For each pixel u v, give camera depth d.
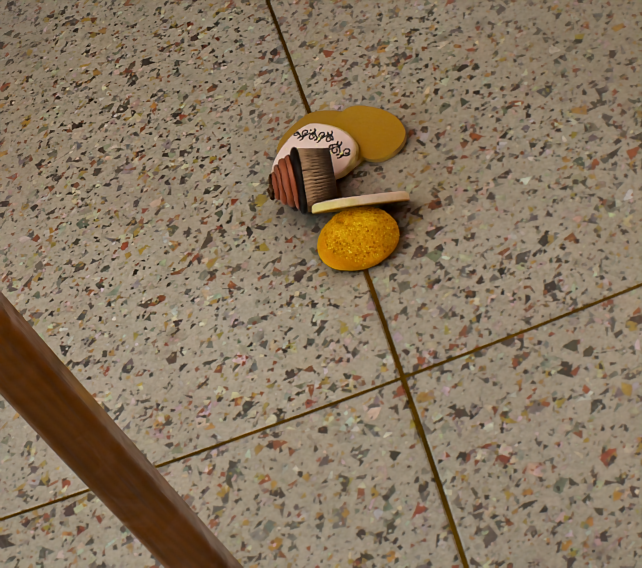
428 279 1.405
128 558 1.289
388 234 1.441
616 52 1.543
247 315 1.468
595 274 1.321
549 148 1.474
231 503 1.292
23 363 0.780
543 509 1.152
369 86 1.671
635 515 1.109
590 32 1.586
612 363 1.235
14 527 1.371
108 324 1.539
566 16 1.624
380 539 1.197
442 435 1.254
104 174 1.742
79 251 1.651
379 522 1.211
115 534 1.317
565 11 1.631
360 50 1.730
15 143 1.866
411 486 1.226
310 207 1.523
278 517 1.259
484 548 1.147
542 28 1.625
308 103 1.693
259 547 1.242
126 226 1.652
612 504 1.126
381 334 1.375
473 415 1.257
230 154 1.677
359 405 1.320
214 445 1.354
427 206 1.483
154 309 1.529
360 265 1.440
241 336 1.448
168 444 1.376
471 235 1.426
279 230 1.546
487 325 1.329
